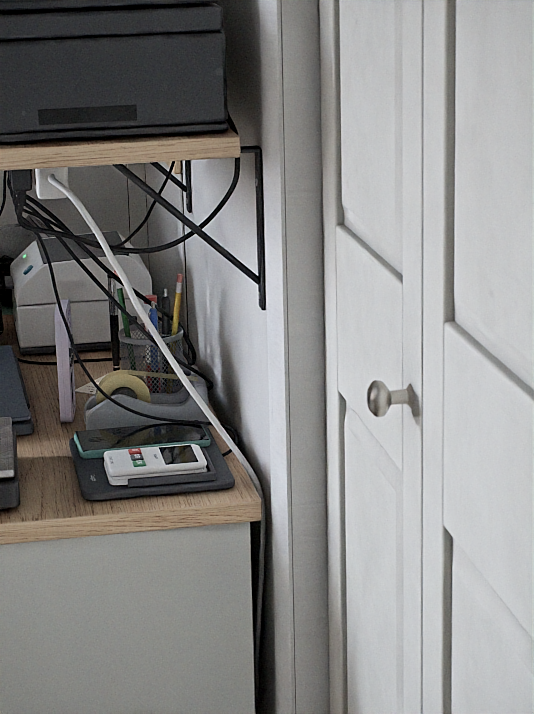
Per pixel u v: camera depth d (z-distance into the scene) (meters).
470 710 1.384
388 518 1.605
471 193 1.279
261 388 1.995
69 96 1.789
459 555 1.399
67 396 2.187
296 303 1.809
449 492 1.393
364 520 1.702
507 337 1.221
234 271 2.121
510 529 1.244
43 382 2.374
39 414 2.241
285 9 1.725
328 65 1.703
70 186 2.943
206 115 1.820
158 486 1.946
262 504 1.994
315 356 1.829
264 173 1.815
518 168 1.171
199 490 1.953
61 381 2.181
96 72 1.787
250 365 2.057
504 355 1.257
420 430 1.467
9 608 1.922
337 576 1.842
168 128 1.817
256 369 2.019
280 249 1.792
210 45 1.802
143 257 2.995
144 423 2.154
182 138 1.814
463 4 1.264
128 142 1.799
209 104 1.818
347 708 1.875
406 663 1.575
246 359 2.082
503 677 1.291
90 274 2.122
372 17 1.525
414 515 1.507
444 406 1.389
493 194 1.228
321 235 1.794
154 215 2.879
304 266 1.800
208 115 1.821
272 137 1.772
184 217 1.888
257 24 1.852
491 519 1.287
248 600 1.973
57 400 2.296
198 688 1.991
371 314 1.606
